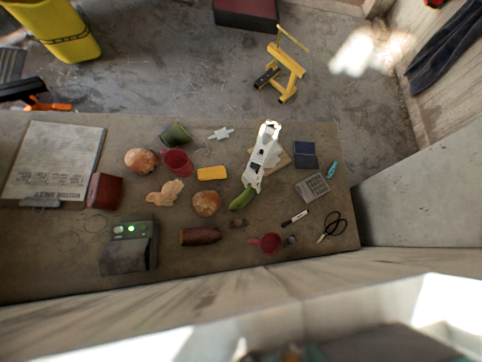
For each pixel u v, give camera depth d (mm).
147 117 816
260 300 317
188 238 689
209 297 379
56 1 1187
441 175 631
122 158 753
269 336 248
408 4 2228
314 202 904
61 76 1467
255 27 2002
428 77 1990
